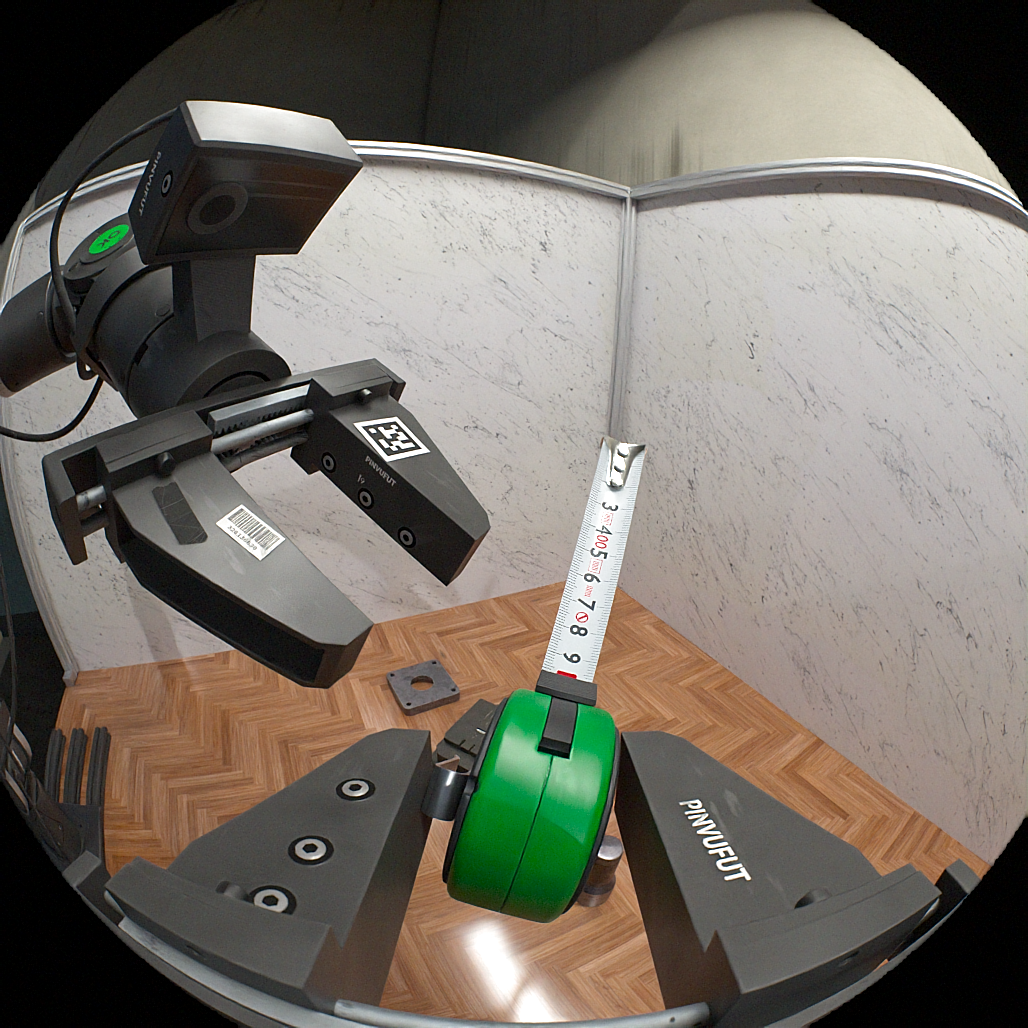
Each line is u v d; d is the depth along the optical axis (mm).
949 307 313
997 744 280
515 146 1077
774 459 557
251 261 137
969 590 339
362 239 535
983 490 318
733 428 608
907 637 409
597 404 800
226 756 454
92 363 152
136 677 534
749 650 626
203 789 400
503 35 999
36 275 309
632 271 715
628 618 794
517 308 672
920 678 391
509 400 721
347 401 169
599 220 675
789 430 530
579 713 111
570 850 83
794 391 513
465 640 721
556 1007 237
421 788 99
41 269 312
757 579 604
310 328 548
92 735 408
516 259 642
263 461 578
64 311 124
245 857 57
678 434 702
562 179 603
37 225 267
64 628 478
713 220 556
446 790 96
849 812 398
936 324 333
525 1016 228
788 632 563
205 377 128
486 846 84
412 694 583
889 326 384
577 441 807
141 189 89
